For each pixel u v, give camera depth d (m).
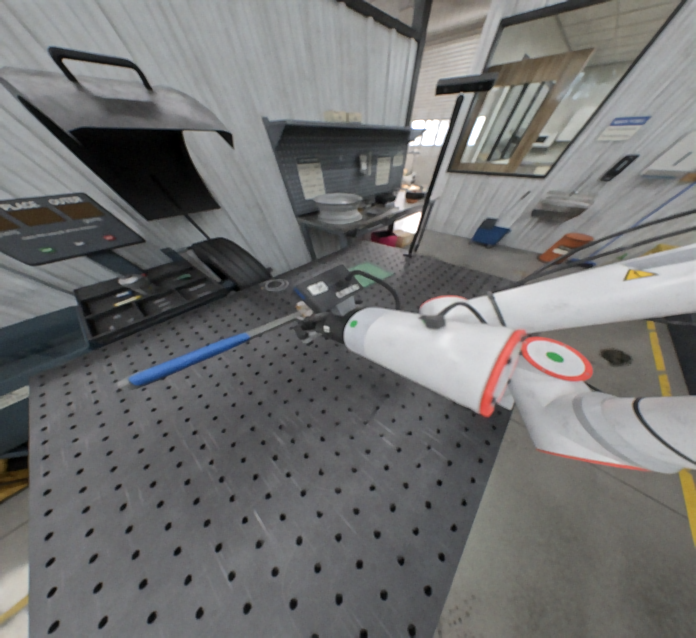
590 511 0.834
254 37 0.854
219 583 0.277
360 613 0.258
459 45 4.430
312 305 0.180
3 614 0.664
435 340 0.116
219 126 0.544
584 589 0.690
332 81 1.162
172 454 0.393
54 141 0.692
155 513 0.331
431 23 4.245
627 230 0.192
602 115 1.679
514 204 2.503
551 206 2.062
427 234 3.348
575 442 0.252
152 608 0.263
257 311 0.727
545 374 0.314
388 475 0.365
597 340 1.544
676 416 0.184
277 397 0.480
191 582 0.278
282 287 0.847
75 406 0.468
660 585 0.694
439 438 0.410
